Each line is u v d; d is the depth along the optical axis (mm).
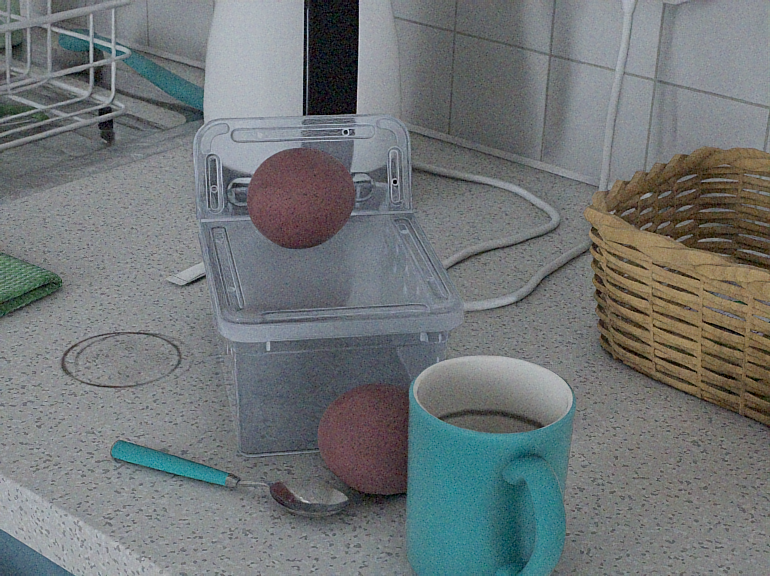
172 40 1495
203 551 721
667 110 1145
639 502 775
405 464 742
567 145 1217
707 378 869
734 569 723
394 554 724
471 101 1268
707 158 995
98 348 914
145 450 788
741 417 863
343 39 984
